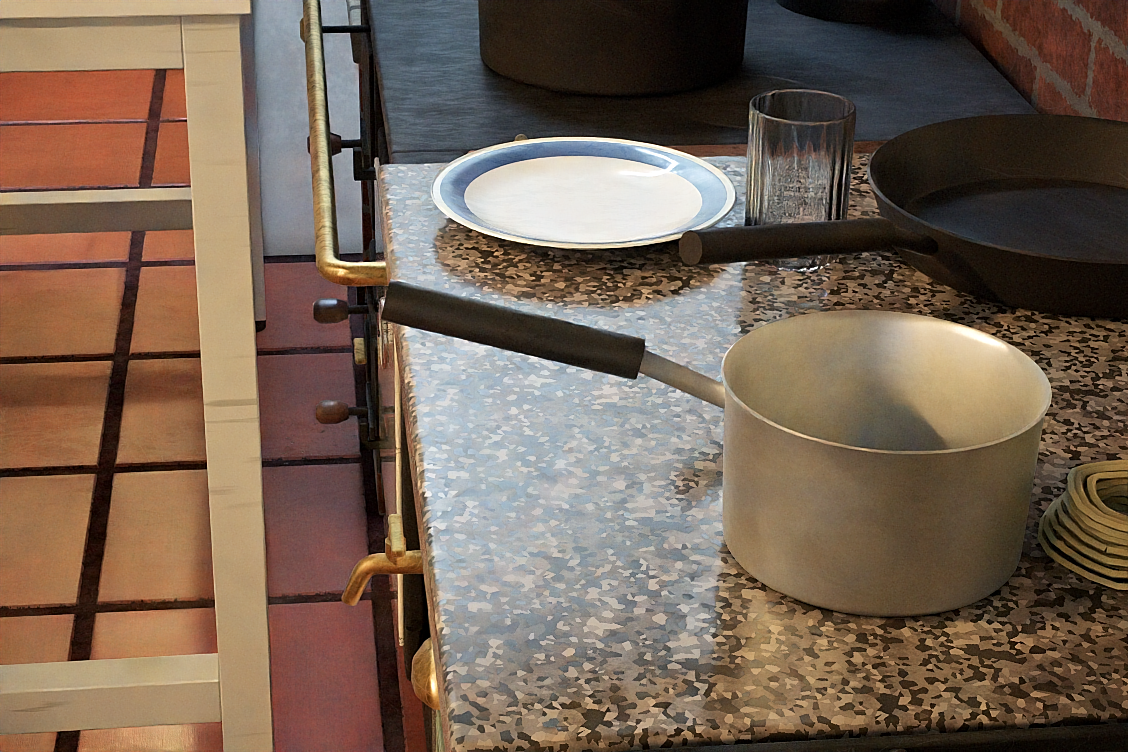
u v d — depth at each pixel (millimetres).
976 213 1460
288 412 3184
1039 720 948
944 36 2111
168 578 2764
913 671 976
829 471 982
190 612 2693
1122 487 1080
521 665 974
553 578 1041
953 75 2003
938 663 982
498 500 1108
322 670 2584
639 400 1213
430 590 1041
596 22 1893
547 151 1519
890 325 1104
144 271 3637
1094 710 952
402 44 2056
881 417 1124
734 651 987
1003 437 1082
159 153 4142
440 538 1073
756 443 1007
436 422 1185
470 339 1032
